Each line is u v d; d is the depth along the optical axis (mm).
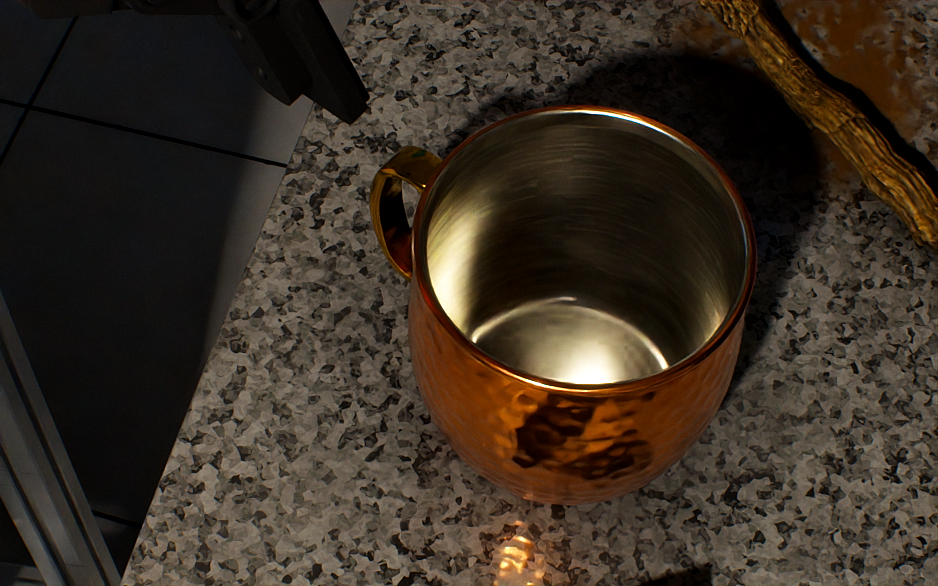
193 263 1622
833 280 557
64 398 1541
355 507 510
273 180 1675
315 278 552
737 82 599
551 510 511
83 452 1513
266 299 547
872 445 525
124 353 1568
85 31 1773
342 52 357
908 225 559
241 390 530
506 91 594
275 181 1674
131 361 1564
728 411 530
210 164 1684
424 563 501
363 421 525
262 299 547
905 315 550
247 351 537
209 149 1693
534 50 605
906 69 605
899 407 532
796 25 615
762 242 564
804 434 526
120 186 1667
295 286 550
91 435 1522
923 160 584
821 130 574
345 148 580
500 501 512
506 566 501
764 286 555
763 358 540
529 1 617
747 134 587
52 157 1685
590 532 508
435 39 606
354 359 537
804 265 559
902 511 513
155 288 1606
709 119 590
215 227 1644
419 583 498
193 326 1585
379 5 614
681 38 609
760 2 620
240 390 530
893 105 596
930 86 602
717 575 501
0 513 1478
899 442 526
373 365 536
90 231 1639
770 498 515
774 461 521
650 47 607
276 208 566
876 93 598
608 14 615
